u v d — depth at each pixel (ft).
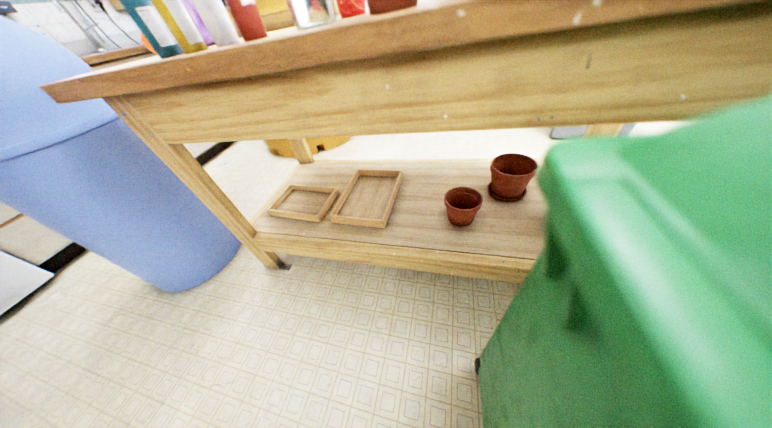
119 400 2.608
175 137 1.965
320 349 2.648
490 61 1.064
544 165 0.575
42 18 5.070
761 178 0.340
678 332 0.273
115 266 4.290
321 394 2.337
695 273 0.316
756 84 0.912
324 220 3.045
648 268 0.331
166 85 1.406
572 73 1.024
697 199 0.377
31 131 2.006
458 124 1.307
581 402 0.568
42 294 4.069
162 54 1.453
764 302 0.276
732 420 0.218
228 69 1.233
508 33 0.861
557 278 0.690
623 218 0.397
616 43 0.924
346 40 1.004
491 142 5.255
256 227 3.173
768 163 0.345
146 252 2.975
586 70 1.005
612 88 1.028
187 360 2.808
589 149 0.552
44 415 2.624
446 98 1.224
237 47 1.139
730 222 0.337
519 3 0.798
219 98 1.572
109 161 2.437
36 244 4.069
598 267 0.371
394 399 2.212
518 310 1.011
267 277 3.522
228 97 1.549
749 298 0.285
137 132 2.039
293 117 1.538
